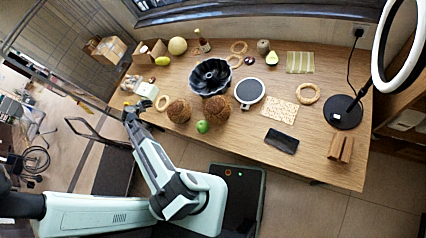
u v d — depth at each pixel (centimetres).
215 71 102.7
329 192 112.1
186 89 107.6
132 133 71.0
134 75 140.5
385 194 92.0
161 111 108.6
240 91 86.2
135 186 189.3
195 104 99.7
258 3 85.8
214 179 63.9
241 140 79.7
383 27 33.8
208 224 57.5
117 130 243.6
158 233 62.2
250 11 85.7
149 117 111.3
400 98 54.6
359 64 68.1
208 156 168.4
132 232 53.8
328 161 60.1
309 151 65.0
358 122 58.8
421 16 17.2
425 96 46.2
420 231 68.7
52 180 278.0
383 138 98.8
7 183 20.3
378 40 36.3
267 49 89.6
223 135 84.6
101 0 119.0
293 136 70.3
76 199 37.0
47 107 455.0
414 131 67.3
